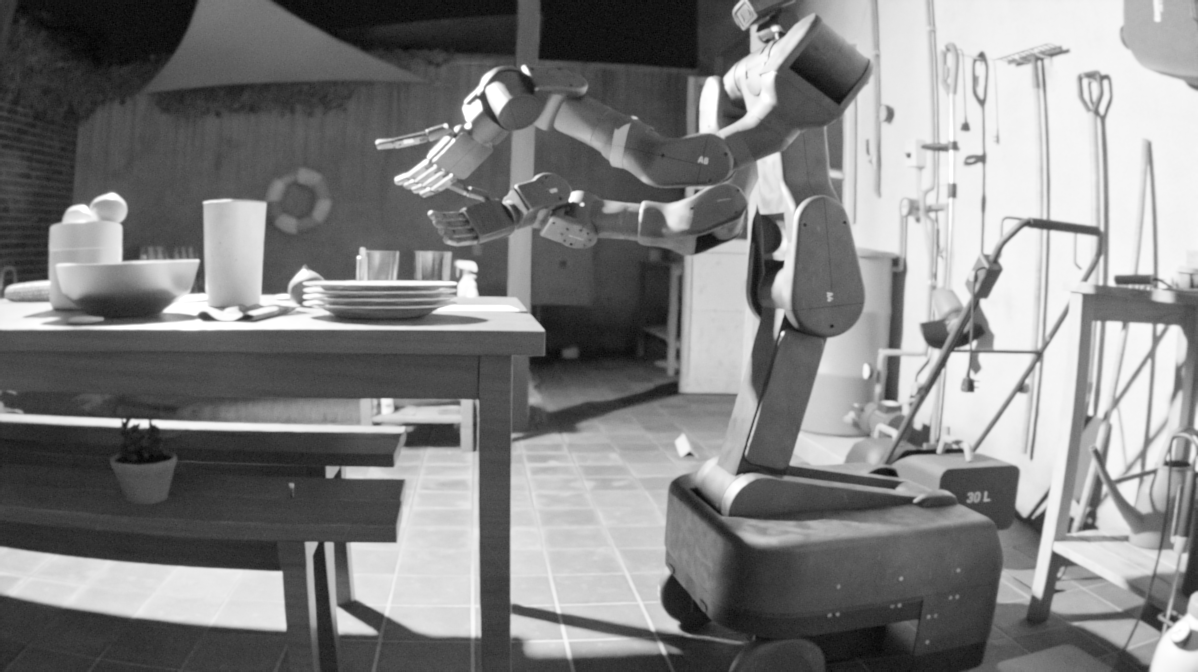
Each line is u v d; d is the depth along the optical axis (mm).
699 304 5173
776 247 1606
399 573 2148
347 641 1725
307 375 1137
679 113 7026
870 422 3292
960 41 2928
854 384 3480
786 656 1425
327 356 1137
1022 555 2280
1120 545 1695
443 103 6769
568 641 1790
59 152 6017
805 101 1285
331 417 4065
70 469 1355
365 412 3465
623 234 1691
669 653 1738
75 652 1468
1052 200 2448
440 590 2050
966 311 1984
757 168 1692
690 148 1335
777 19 1460
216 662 1553
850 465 1914
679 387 5224
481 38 7990
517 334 1119
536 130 6897
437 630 1816
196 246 6653
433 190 1502
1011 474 2186
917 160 3282
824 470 1722
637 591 2088
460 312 1428
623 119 1382
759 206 1615
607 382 5637
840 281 1491
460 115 6801
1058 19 2267
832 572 1400
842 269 1489
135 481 1181
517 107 1364
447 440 3759
